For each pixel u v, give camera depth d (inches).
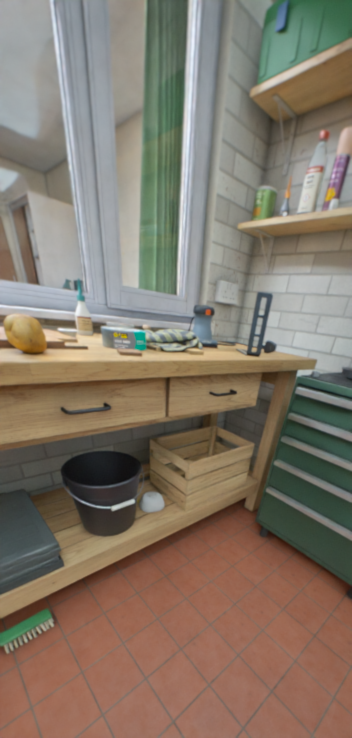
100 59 31.69
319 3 32.58
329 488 42.07
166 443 53.07
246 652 38.36
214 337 60.10
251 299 59.16
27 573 33.36
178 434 54.05
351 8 31.01
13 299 37.07
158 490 54.10
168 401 33.22
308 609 45.36
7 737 28.40
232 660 37.26
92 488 34.67
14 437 23.75
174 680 34.47
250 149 45.89
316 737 31.21
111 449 56.48
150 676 34.55
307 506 47.28
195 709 32.17
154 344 33.60
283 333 56.45
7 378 20.01
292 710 33.15
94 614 40.59
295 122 43.68
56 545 34.21
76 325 41.52
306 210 43.22
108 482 46.06
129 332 29.88
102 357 25.16
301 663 37.92
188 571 49.30
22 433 24.02
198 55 37.28
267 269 54.36
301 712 33.08
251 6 36.97
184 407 35.21
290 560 54.43
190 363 30.35
